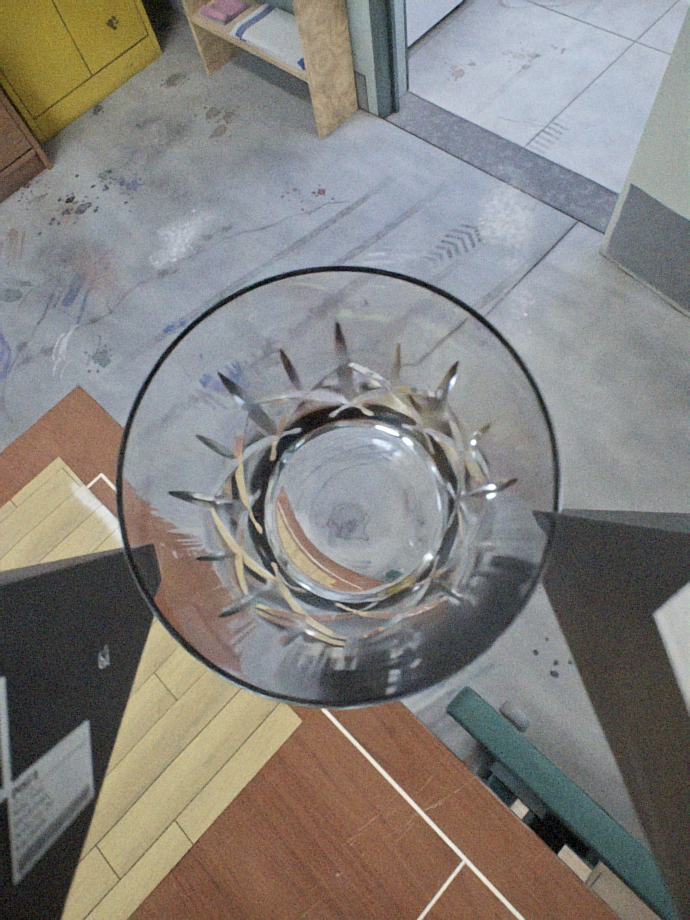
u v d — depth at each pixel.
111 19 2.037
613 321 1.528
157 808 0.433
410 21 1.943
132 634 0.109
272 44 1.813
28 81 1.968
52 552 0.525
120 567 0.106
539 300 1.584
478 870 0.393
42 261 1.890
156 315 1.740
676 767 0.070
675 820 0.071
